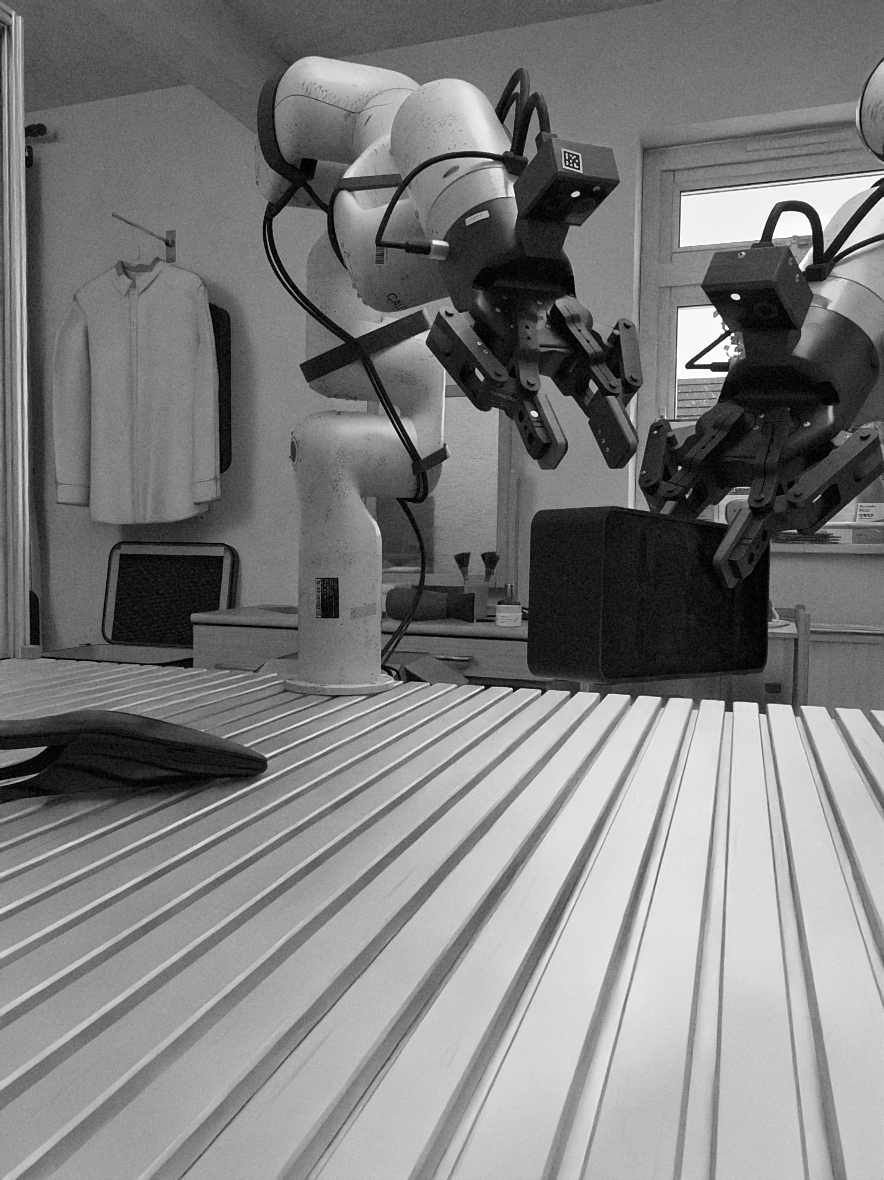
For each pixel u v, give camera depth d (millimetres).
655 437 553
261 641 2449
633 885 469
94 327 2844
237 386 2900
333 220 747
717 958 414
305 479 1027
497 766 711
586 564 403
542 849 521
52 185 3098
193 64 2428
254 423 2886
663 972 374
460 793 651
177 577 2946
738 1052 316
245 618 2450
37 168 3115
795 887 472
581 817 582
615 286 2501
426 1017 336
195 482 2733
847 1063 310
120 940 401
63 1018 332
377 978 366
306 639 1042
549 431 500
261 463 2884
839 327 516
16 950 390
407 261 668
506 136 610
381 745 786
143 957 381
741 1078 301
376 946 409
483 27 2563
